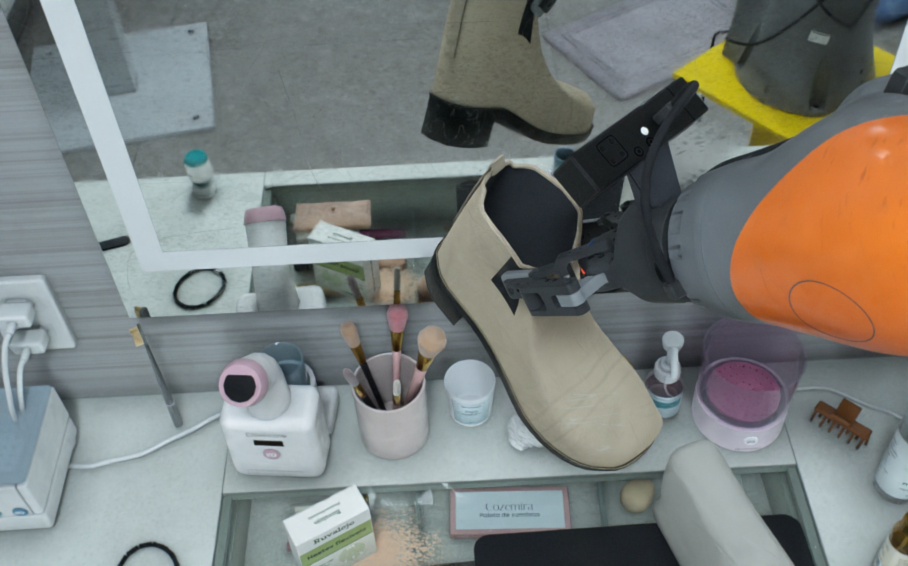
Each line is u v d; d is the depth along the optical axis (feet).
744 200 1.918
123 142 3.136
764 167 1.921
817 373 4.205
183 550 3.769
